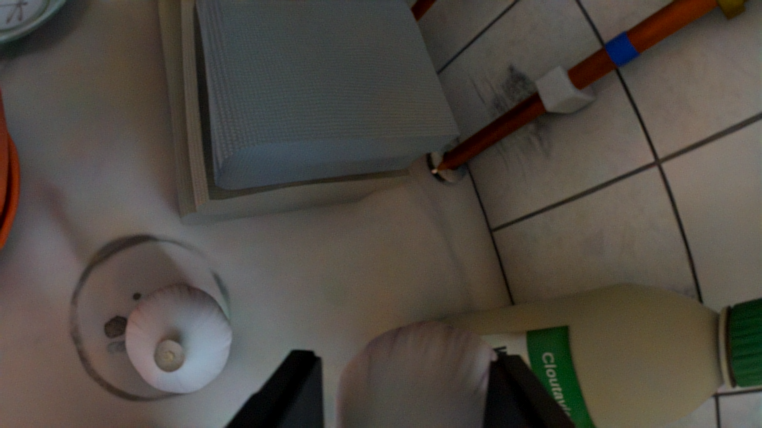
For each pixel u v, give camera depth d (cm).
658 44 17.5
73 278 16.5
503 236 30.6
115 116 19.7
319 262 23.8
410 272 26.8
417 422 8.7
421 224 28.5
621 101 20.4
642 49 16.5
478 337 10.8
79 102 18.7
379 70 16.1
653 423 12.6
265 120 12.7
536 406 6.1
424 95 17.4
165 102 21.6
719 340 10.5
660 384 12.0
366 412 9.0
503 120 25.0
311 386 8.0
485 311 22.8
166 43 20.6
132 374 16.7
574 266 25.3
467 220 30.9
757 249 14.7
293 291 22.5
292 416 6.4
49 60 18.0
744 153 14.7
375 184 22.7
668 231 19.3
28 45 17.3
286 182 18.1
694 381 11.1
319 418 8.7
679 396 11.6
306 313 22.4
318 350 22.1
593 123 22.3
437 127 17.3
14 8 16.2
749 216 14.9
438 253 28.5
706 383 10.8
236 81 12.7
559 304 17.1
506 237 30.3
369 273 25.3
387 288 25.6
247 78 13.0
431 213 29.3
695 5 13.1
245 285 21.2
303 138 13.3
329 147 14.6
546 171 26.1
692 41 15.7
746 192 14.9
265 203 19.7
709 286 17.3
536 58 24.8
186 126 19.4
